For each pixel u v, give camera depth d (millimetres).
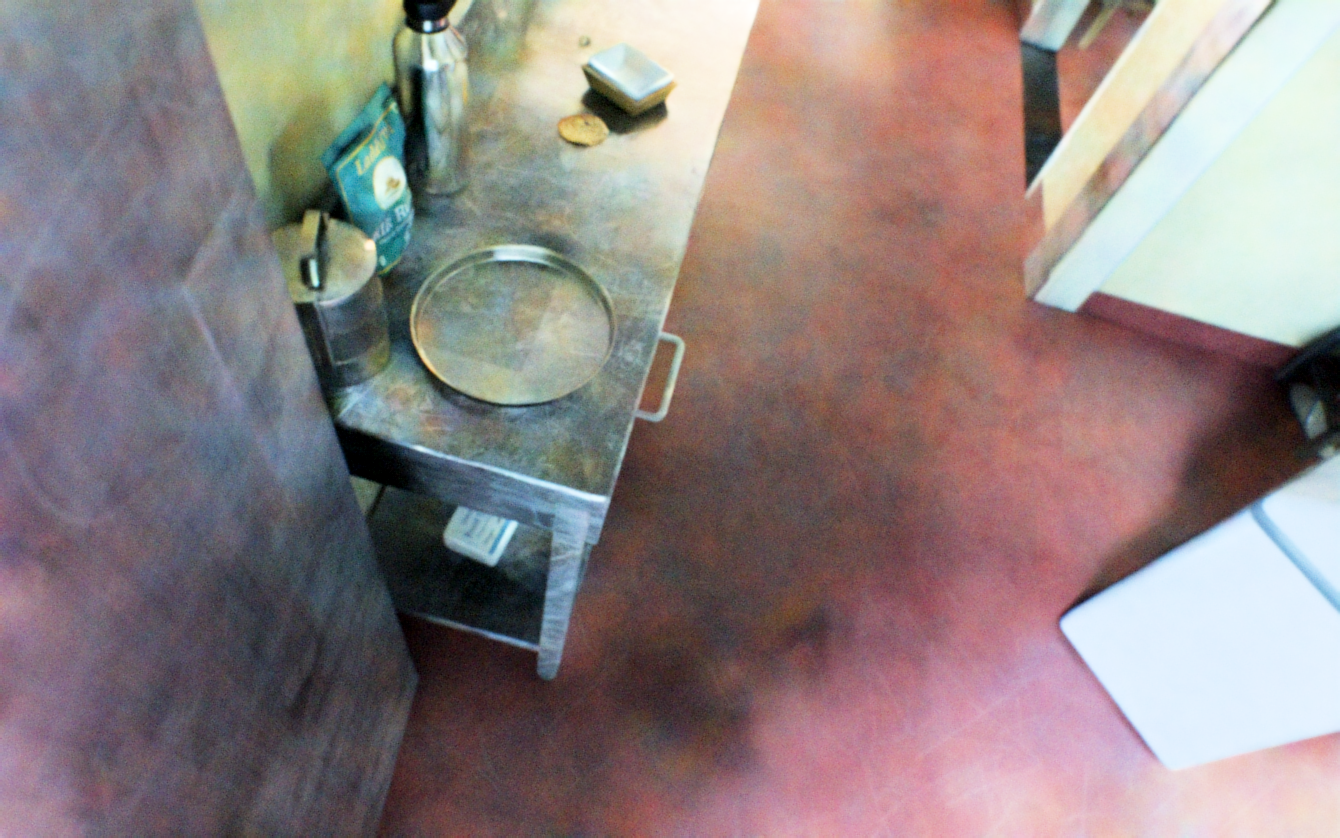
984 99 2986
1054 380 2300
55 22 342
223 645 637
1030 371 2304
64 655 433
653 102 1314
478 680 1632
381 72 1107
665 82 1300
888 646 1804
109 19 374
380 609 1161
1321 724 1405
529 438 973
